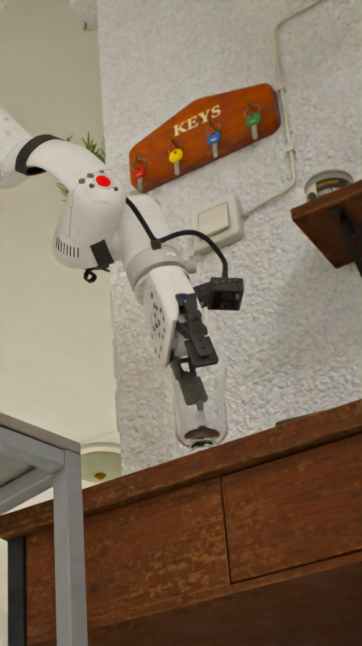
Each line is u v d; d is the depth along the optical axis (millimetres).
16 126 1723
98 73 3009
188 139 2135
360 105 1966
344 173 1809
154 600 1414
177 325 1566
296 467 1368
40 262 3659
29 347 4054
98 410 4406
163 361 1613
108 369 4169
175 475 1447
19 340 4018
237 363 1911
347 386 1776
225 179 2080
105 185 1617
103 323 3935
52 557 1530
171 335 1568
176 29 2306
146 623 1436
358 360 1783
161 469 1462
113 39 2405
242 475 1407
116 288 2132
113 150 2277
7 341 4023
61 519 1417
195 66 2234
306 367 1831
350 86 1995
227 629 1453
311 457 1362
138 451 1960
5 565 5600
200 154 2104
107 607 1450
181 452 1908
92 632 1462
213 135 2076
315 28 2093
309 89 2045
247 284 1961
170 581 1411
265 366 1877
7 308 3862
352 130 1956
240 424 1861
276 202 1992
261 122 2048
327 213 1746
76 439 4589
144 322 2061
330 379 1798
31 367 4159
